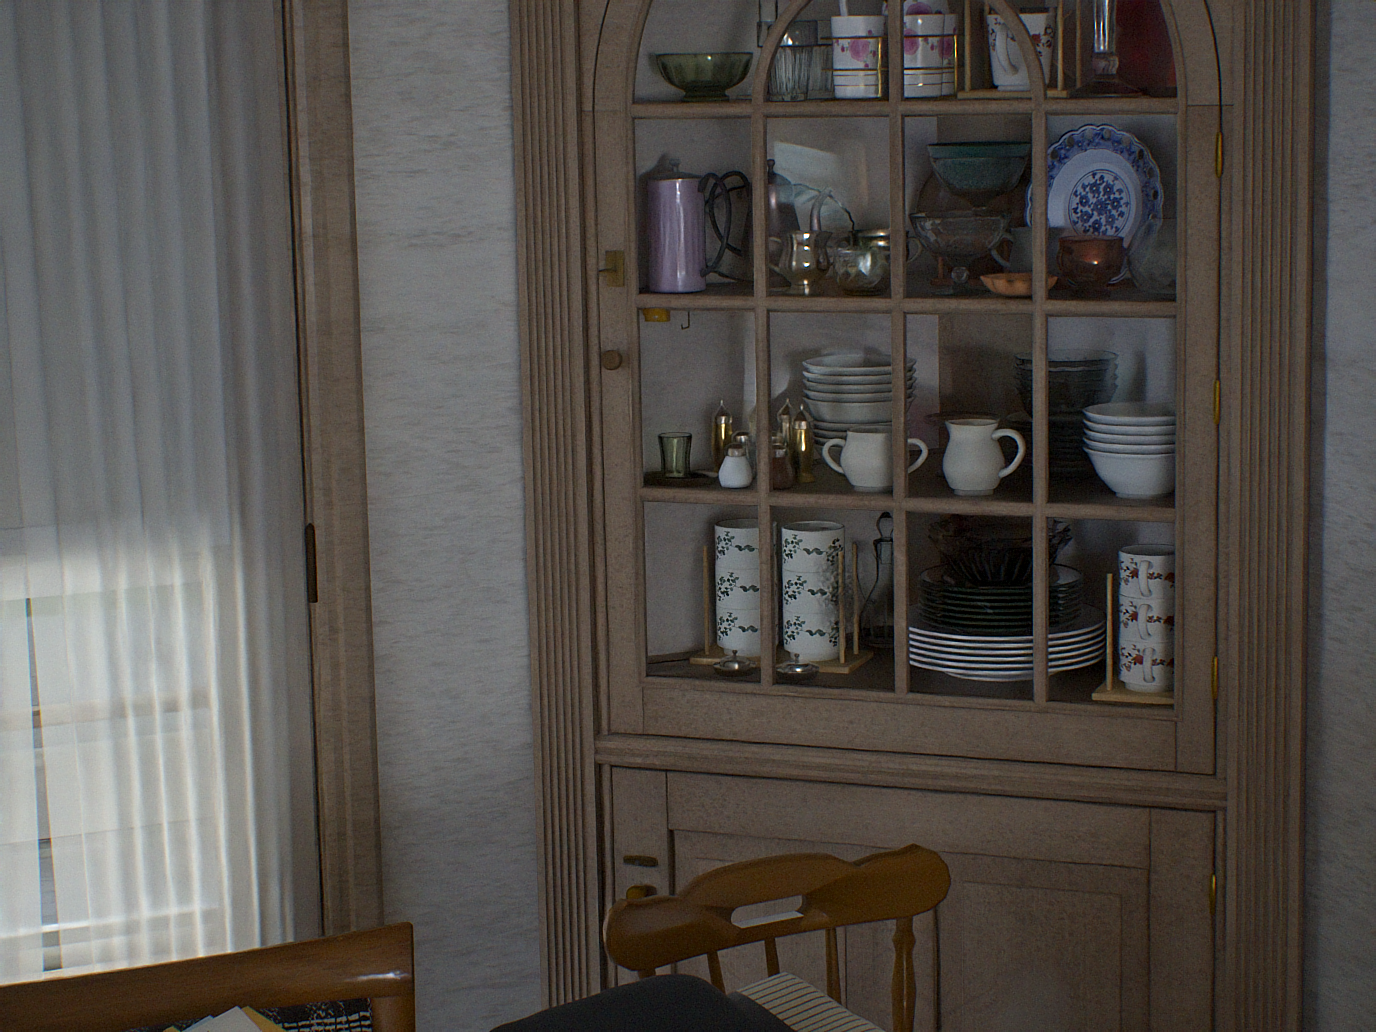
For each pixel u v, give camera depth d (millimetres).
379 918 3683
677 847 3695
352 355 3563
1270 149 3268
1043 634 3469
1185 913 3460
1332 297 3292
